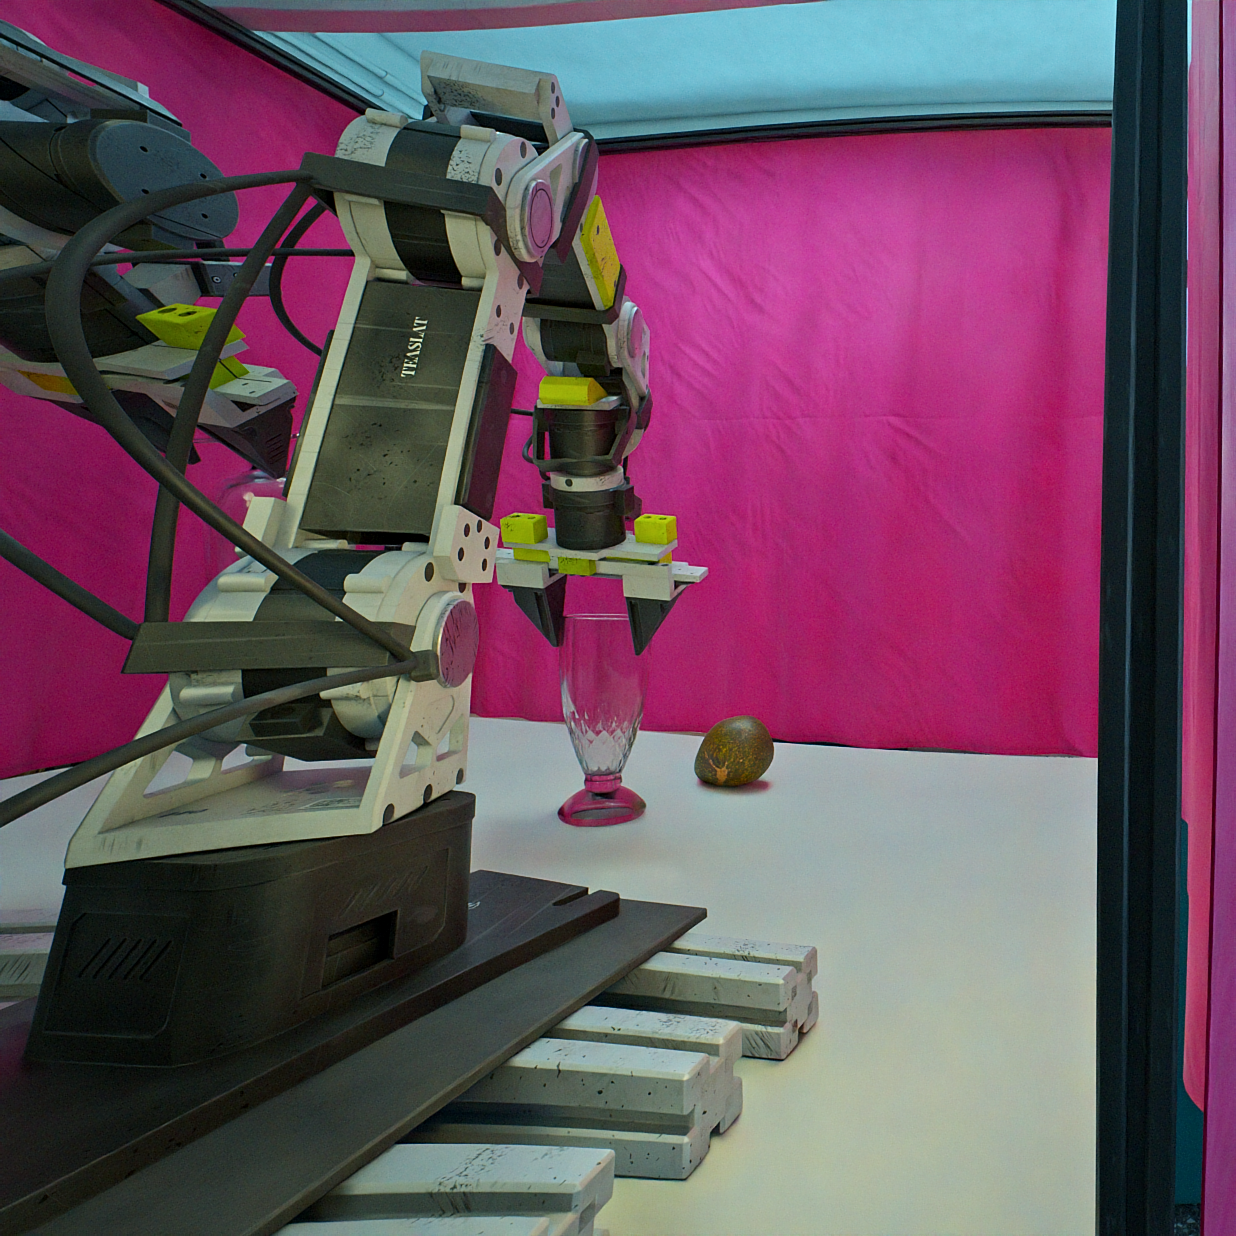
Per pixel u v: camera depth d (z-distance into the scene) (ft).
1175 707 0.604
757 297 3.674
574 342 1.834
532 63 10.438
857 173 3.748
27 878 1.614
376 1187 0.669
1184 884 3.618
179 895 0.785
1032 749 3.417
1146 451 0.641
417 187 1.056
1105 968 0.581
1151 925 0.586
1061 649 3.498
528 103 1.279
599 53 10.332
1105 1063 0.572
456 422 1.100
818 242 3.706
